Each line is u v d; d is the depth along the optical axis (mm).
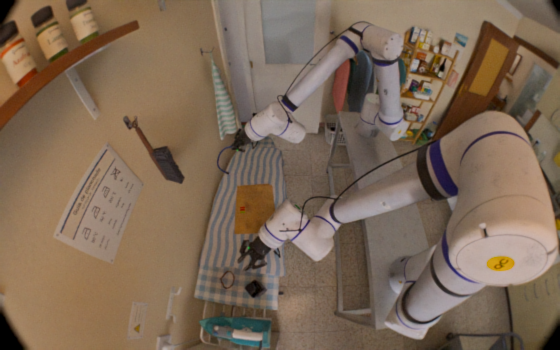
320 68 754
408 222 868
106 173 338
